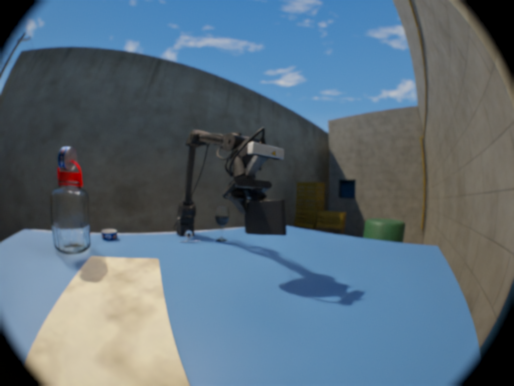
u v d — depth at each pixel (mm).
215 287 424
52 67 948
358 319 257
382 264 524
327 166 5505
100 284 293
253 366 171
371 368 121
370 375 108
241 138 531
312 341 221
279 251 774
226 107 3091
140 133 2177
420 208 2651
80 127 1557
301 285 448
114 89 1813
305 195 3657
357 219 3944
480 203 324
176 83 2450
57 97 1188
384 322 220
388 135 3294
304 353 193
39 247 297
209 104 2869
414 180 2800
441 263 376
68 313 147
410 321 187
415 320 182
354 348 179
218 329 258
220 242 878
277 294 402
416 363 83
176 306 310
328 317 286
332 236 1063
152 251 622
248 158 461
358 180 3981
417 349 109
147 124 2232
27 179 991
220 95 2997
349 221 4118
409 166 2898
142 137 2202
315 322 276
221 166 3072
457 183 704
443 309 161
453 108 557
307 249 801
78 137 1556
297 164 4430
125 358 127
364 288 381
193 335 230
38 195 1144
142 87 2099
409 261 491
